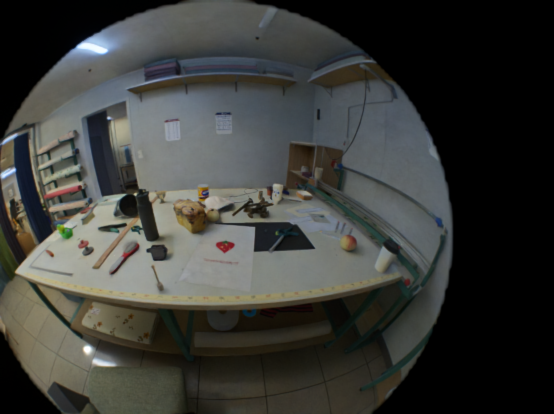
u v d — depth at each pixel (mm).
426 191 448
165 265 630
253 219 944
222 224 894
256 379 834
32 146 1604
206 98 1699
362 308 650
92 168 2206
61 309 1193
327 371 774
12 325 684
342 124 1237
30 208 1901
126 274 583
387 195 871
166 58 1248
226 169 2227
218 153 2107
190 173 2260
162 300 486
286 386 757
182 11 356
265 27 593
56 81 637
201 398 735
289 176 2222
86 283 528
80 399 426
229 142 2023
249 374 870
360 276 508
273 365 906
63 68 475
